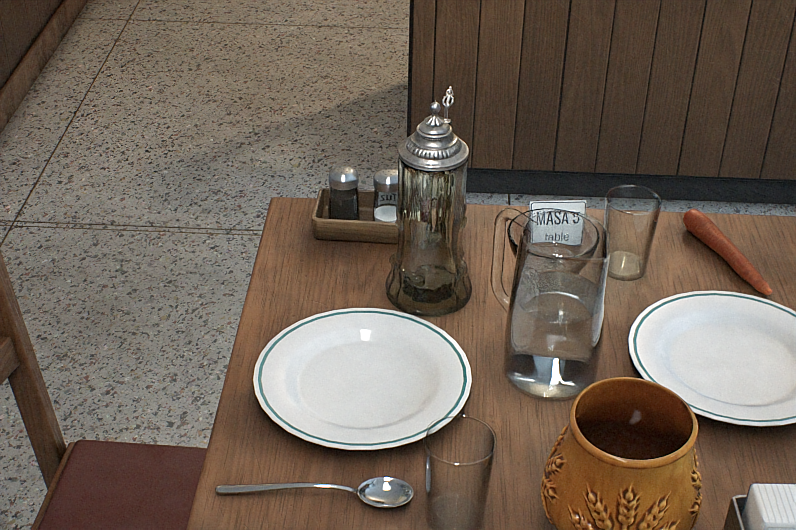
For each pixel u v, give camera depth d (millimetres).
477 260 1475
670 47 2741
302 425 1204
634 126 2861
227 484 1160
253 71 3598
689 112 2833
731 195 3014
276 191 3041
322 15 3942
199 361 2490
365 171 3128
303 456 1193
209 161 3160
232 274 2744
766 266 1473
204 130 3297
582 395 1052
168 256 2800
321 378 1280
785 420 1216
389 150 3219
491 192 3045
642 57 2759
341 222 1487
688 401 1240
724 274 1458
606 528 1015
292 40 3781
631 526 1012
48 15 3659
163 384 2429
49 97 3445
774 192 3003
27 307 2633
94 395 2400
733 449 1209
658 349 1314
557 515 1052
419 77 2816
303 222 1540
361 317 1350
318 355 1312
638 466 983
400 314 1352
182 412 2362
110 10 3954
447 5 2710
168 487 1562
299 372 1287
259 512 1131
